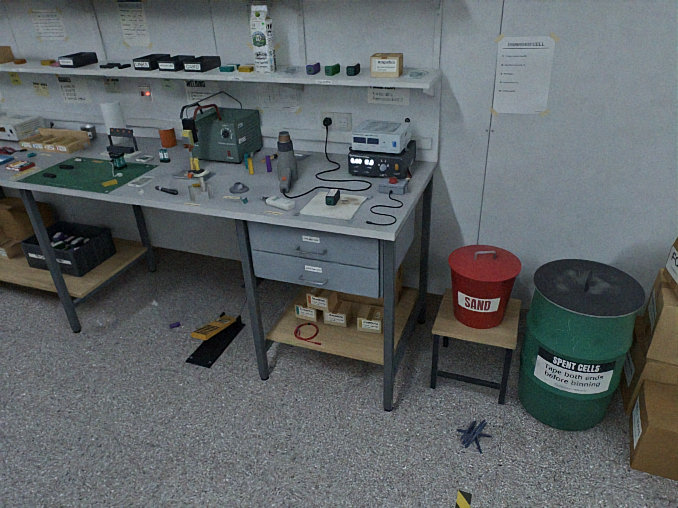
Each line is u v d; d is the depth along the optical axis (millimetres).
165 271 3343
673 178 2054
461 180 2369
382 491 1912
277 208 1972
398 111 2287
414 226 2572
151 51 2619
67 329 2847
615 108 2007
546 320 1940
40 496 1951
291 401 2318
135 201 2123
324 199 2005
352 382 2406
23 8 2770
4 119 2923
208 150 2422
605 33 1900
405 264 2700
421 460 2022
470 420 2184
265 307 2953
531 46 2005
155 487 1965
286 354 2595
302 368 2502
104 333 2803
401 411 2242
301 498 1900
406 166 2175
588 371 1922
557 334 1914
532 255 2425
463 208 2433
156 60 2411
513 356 2516
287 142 2119
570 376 1954
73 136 2767
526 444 2067
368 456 2048
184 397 2366
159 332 2791
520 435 2107
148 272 3341
